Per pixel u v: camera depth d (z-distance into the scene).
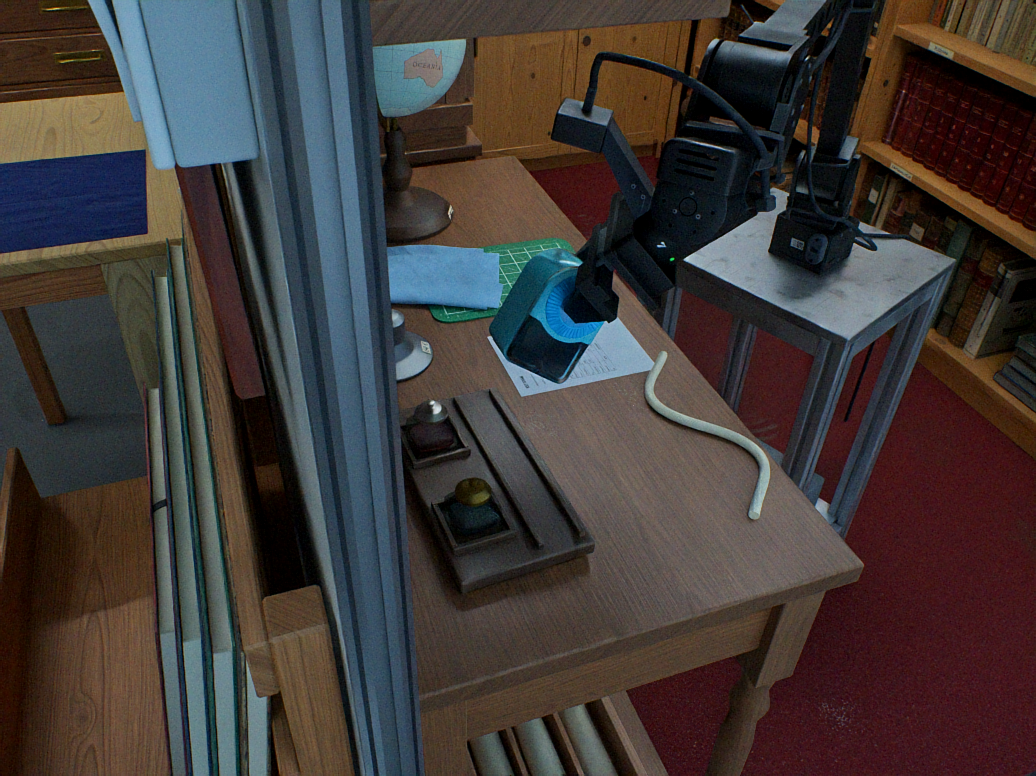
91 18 2.204
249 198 0.585
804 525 0.858
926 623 1.740
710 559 0.821
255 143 0.358
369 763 0.579
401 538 0.453
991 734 1.555
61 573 1.361
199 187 0.458
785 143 0.664
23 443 2.085
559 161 3.371
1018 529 1.946
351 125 0.303
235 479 0.678
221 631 0.712
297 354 0.396
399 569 0.470
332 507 0.423
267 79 0.293
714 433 0.955
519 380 1.027
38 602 1.317
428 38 0.394
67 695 1.197
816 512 0.872
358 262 0.337
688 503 0.877
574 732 1.288
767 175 0.658
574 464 0.918
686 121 0.663
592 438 0.951
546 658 0.732
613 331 1.112
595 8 0.412
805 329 1.258
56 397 2.105
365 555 0.440
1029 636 1.722
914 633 1.720
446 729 0.773
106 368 2.321
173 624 0.916
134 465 2.035
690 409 0.994
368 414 0.385
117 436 2.112
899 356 1.504
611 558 0.819
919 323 1.443
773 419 2.224
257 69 0.292
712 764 1.091
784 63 0.634
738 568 0.813
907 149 2.380
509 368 1.045
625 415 0.983
